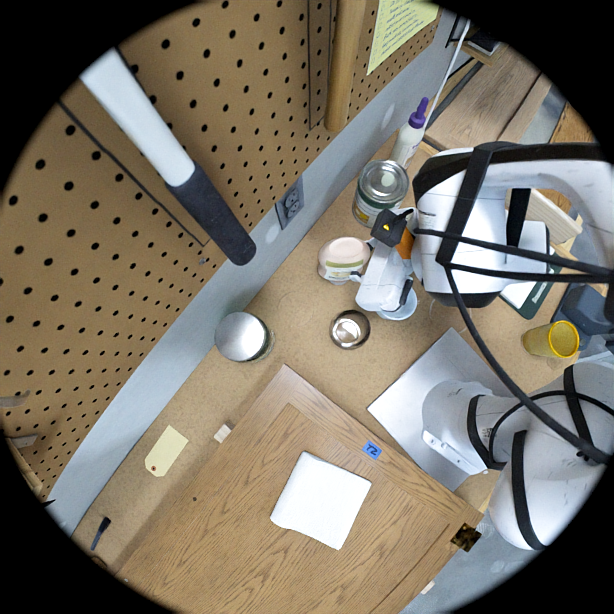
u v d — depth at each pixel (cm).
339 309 68.5
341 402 65.1
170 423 64.6
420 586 53.0
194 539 55.6
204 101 20.0
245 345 50.3
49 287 18.8
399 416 63.4
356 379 65.9
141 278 27.5
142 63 14.2
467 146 79.8
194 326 51.9
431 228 31.0
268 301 68.9
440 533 55.3
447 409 54.9
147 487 62.2
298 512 55.7
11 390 20.1
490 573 134.5
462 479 61.0
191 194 19.0
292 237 65.3
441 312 68.1
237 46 18.6
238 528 56.1
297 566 54.7
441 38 55.6
